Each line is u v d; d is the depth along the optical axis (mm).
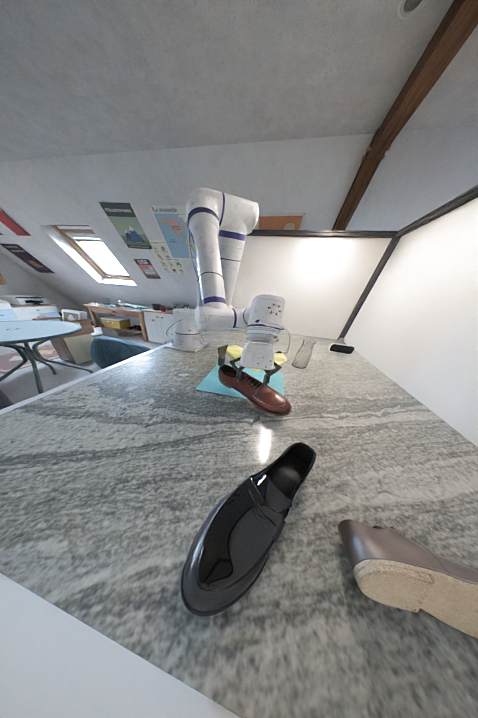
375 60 701
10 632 121
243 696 161
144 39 698
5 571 218
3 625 125
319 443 452
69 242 2434
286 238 1360
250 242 1436
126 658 159
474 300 603
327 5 580
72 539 249
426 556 221
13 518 266
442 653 190
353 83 781
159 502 301
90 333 2107
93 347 1843
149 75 817
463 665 184
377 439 482
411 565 208
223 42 687
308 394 678
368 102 850
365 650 188
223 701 159
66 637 147
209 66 765
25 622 141
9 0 628
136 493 311
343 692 167
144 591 212
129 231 1931
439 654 189
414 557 219
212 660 176
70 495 300
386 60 699
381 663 182
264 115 954
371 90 801
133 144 1231
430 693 169
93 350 1849
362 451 439
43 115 1067
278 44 680
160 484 328
